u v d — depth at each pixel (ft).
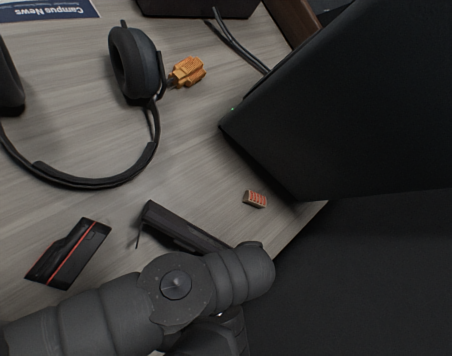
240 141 1.139
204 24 1.311
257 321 0.900
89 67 0.952
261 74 1.445
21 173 0.769
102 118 0.932
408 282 0.718
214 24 1.349
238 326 0.207
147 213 0.740
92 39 0.984
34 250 0.741
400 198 1.164
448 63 0.496
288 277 1.052
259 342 0.804
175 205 0.997
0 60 0.623
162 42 1.149
